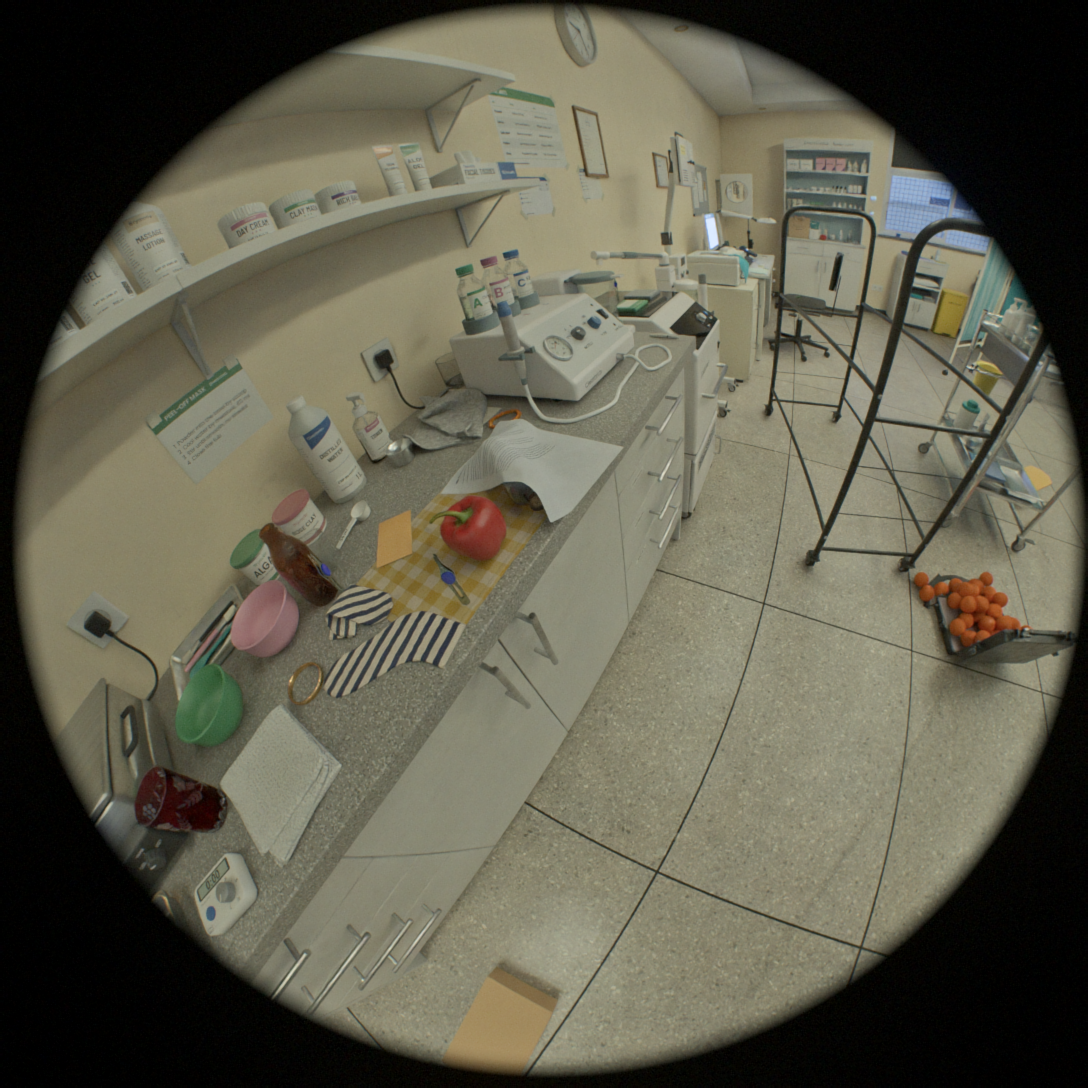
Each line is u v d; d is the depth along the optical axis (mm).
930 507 1291
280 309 532
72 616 322
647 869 772
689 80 1604
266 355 546
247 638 447
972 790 573
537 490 489
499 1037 447
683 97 1636
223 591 590
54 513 286
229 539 585
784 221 1155
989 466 895
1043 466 1187
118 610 395
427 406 873
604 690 1193
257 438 588
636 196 1514
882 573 1172
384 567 528
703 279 1160
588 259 1347
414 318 812
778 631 1167
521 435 645
